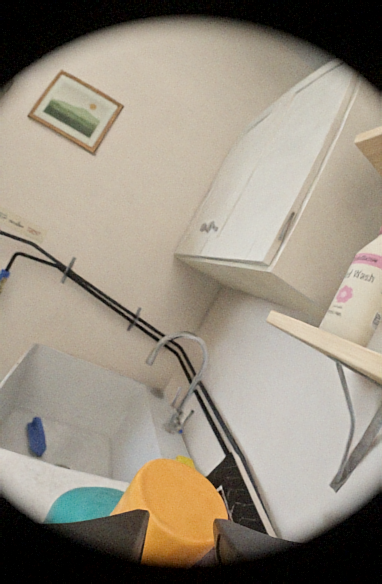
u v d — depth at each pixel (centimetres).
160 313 111.9
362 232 47.0
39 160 86.6
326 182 42.3
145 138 96.6
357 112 42.0
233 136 107.2
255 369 73.4
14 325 94.2
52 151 87.4
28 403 94.0
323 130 43.4
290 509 43.4
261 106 108.4
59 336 100.5
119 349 109.1
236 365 82.0
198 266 94.6
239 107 105.5
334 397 48.7
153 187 101.2
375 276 31.5
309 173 42.0
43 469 35.7
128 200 99.3
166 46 91.0
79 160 91.0
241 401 72.0
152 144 97.9
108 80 87.9
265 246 43.5
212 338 103.7
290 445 51.7
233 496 26.7
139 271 105.7
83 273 99.1
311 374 56.3
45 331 98.4
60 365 96.7
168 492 11.7
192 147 102.9
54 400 97.4
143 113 94.5
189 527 10.0
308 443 48.4
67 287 98.2
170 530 9.4
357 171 44.2
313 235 43.3
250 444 61.3
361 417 41.9
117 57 86.7
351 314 32.0
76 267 97.9
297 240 42.4
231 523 6.4
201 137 103.2
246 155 82.4
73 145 89.2
